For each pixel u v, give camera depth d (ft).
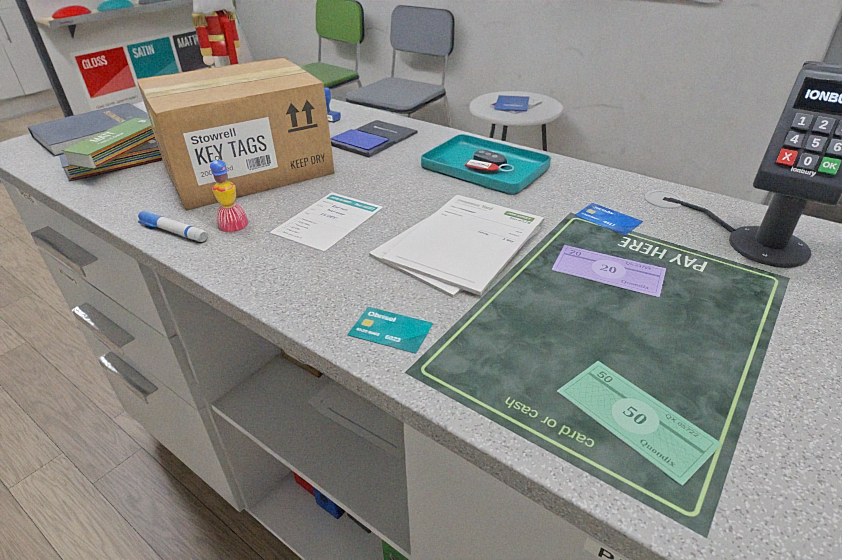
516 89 9.120
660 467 1.508
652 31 7.442
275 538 4.439
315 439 3.273
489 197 2.848
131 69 11.353
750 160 7.495
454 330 1.996
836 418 1.639
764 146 7.307
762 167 2.060
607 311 2.069
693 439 1.582
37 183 3.088
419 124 3.749
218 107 2.605
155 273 2.861
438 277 2.208
